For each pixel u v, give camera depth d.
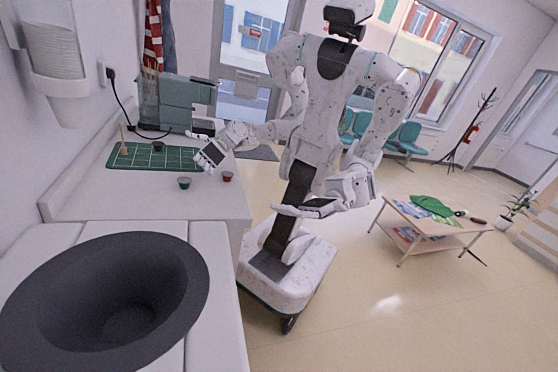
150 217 0.606
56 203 0.535
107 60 0.835
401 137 4.490
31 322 0.277
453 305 1.854
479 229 2.108
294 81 0.930
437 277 2.091
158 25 1.339
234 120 0.874
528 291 2.252
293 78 0.916
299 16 3.116
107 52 0.884
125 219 0.580
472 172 5.743
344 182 0.567
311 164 0.962
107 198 0.625
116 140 0.896
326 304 1.572
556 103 5.338
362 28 0.691
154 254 0.413
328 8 0.686
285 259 1.140
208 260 0.417
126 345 0.282
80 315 0.338
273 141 3.960
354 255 2.062
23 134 0.453
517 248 2.947
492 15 3.807
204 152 0.791
